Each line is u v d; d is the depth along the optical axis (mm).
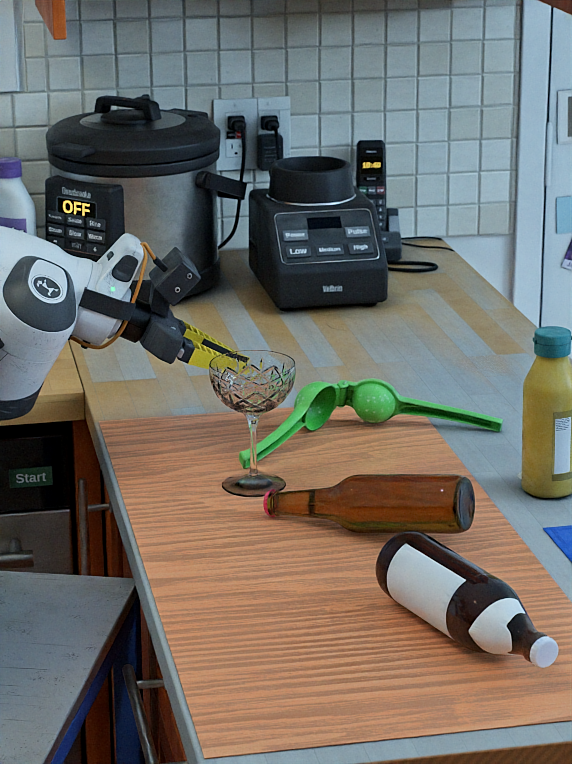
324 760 1633
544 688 1747
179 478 2230
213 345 2330
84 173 2813
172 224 2842
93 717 2705
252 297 2921
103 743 2720
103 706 2702
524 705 1718
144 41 3041
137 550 2043
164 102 3077
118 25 3025
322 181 2873
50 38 3012
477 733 1674
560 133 3226
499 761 1654
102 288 2224
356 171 3130
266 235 2858
